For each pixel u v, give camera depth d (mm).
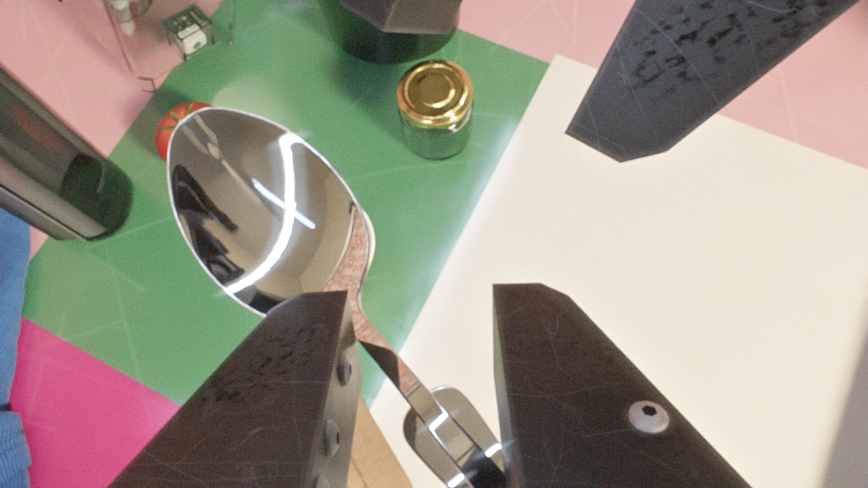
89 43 576
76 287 496
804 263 470
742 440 431
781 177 494
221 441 101
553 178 505
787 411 435
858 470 421
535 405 104
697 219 486
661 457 94
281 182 167
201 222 162
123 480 96
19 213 459
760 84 523
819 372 443
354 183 513
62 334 484
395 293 480
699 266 473
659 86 93
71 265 503
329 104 540
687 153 505
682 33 90
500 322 122
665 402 103
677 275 472
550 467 93
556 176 505
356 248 158
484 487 119
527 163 510
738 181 495
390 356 134
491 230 493
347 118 534
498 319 123
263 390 111
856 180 490
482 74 542
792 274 467
